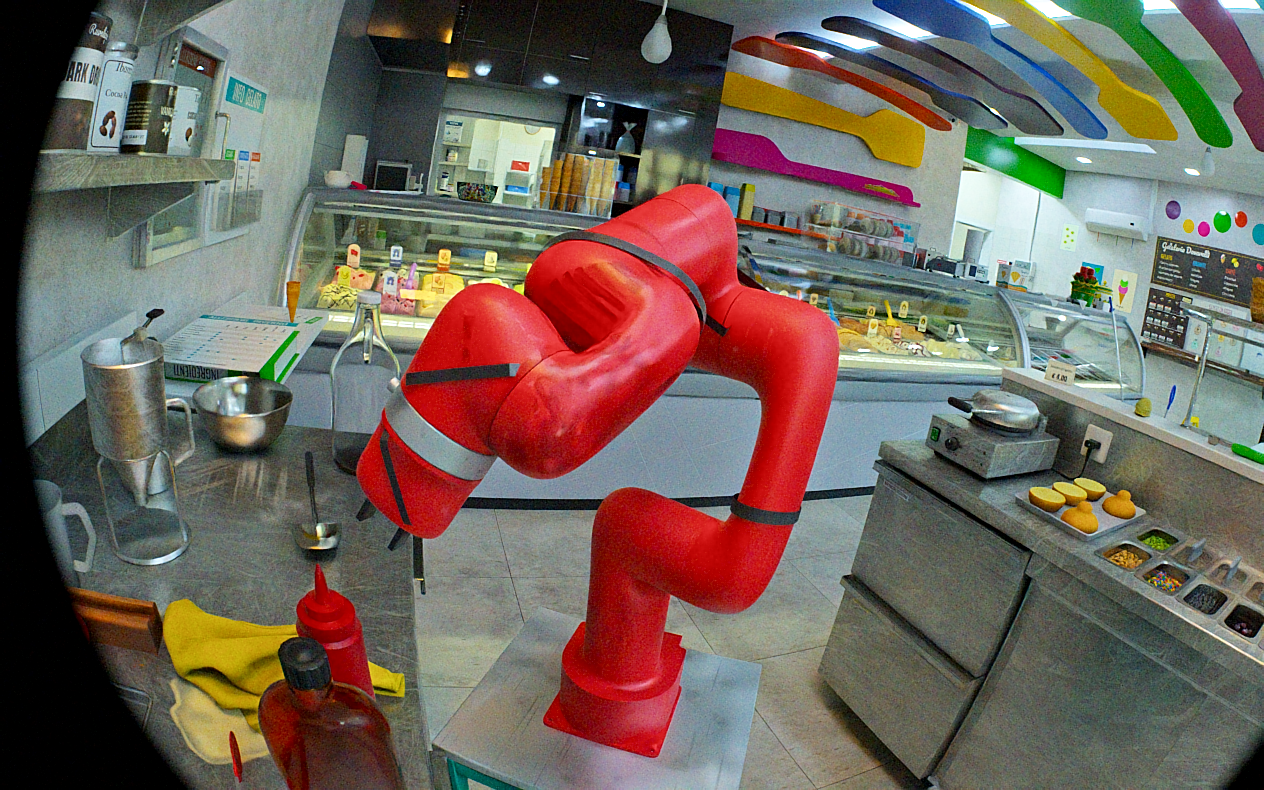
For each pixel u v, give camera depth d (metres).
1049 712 0.995
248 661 0.392
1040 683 1.041
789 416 0.482
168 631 0.372
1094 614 0.936
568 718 0.565
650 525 0.524
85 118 0.348
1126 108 3.947
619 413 0.357
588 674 0.563
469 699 0.565
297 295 1.480
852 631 1.594
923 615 1.364
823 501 3.348
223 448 0.813
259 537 0.633
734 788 0.510
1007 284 4.257
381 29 3.041
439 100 4.393
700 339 0.530
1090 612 0.945
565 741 0.540
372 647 0.528
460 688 1.495
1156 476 1.212
